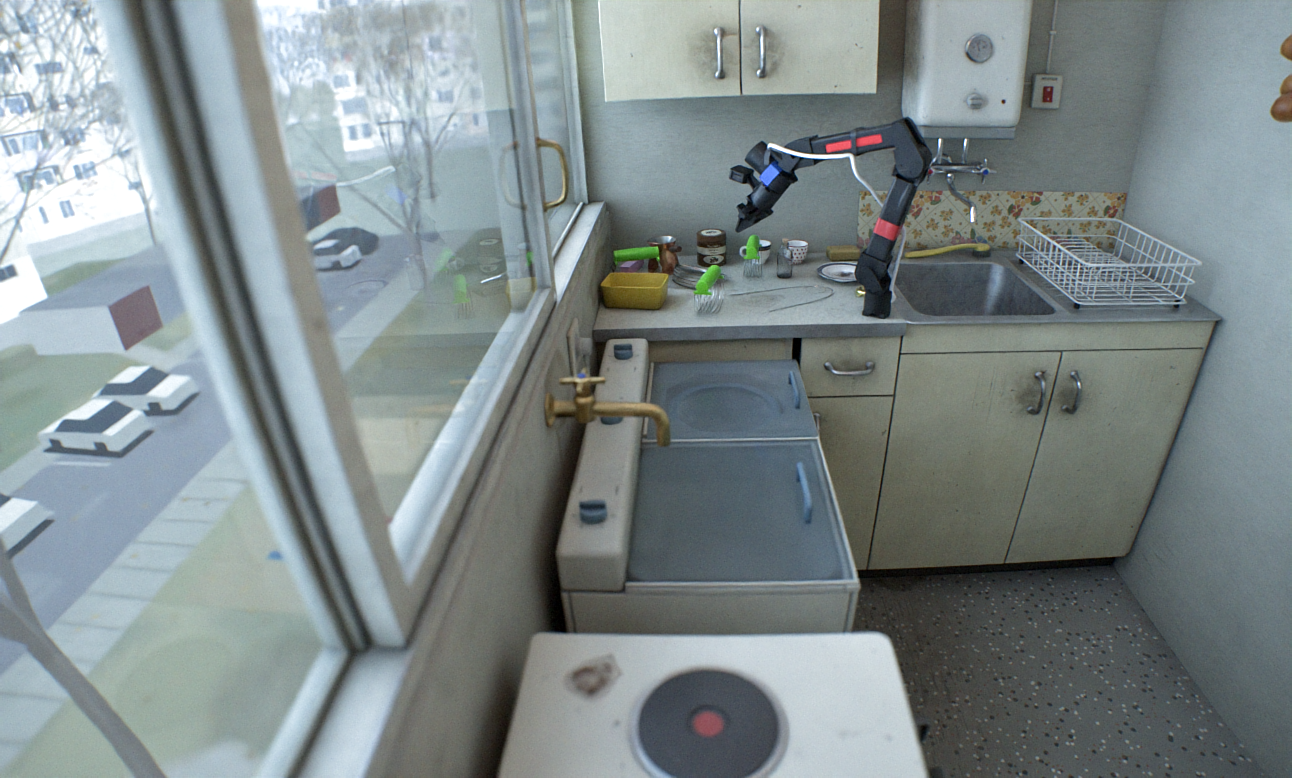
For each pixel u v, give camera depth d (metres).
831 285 1.731
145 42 0.341
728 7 1.445
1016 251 1.904
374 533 0.525
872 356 1.571
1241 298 1.382
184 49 0.359
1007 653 1.671
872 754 0.632
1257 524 1.338
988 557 1.831
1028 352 1.531
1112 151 1.745
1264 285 1.315
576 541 0.961
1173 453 1.629
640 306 1.656
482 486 0.780
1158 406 1.566
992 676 1.614
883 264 1.470
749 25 1.460
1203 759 1.341
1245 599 1.366
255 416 0.453
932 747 1.462
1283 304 1.268
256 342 0.440
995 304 1.857
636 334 1.575
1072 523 1.756
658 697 0.710
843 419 1.656
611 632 1.014
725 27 1.467
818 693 0.705
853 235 1.938
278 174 0.401
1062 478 1.688
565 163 1.135
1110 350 1.509
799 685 0.717
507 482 0.855
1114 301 1.564
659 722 0.681
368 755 0.473
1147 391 1.549
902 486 1.736
